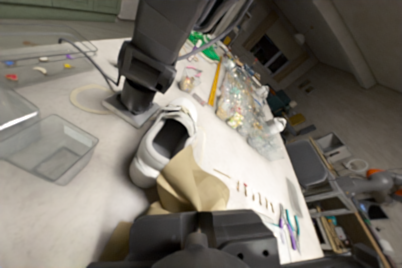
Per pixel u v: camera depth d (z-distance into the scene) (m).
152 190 0.201
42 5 0.983
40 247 0.107
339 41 2.290
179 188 0.132
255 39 4.506
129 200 0.175
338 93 3.218
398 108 2.035
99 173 0.170
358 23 1.868
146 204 0.185
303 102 4.115
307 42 4.178
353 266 0.051
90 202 0.148
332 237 1.475
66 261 0.112
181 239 0.065
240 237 0.056
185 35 0.122
